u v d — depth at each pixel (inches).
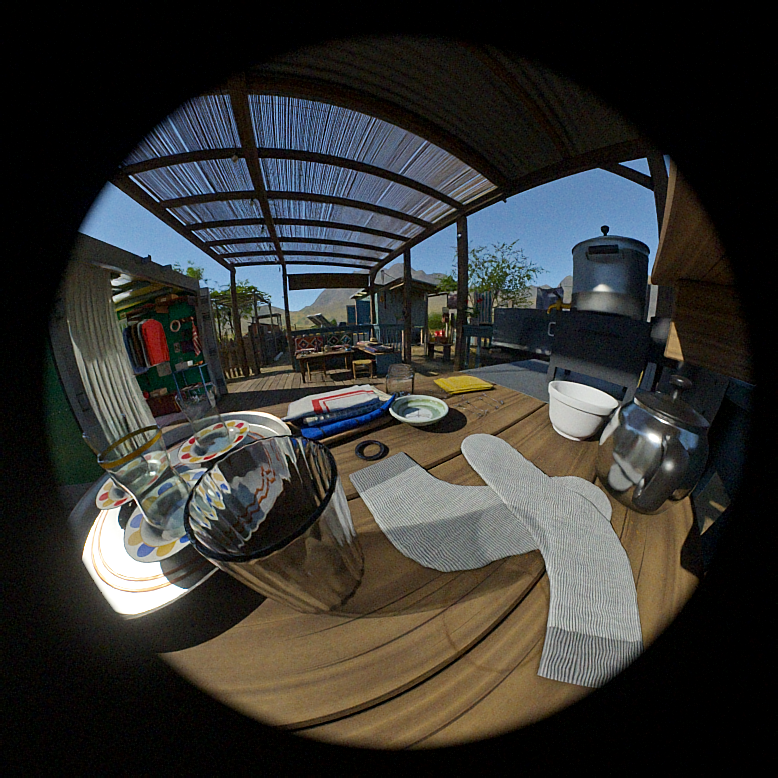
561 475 6.23
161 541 2.28
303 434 9.43
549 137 16.72
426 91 13.98
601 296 11.23
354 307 378.16
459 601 2.88
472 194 54.17
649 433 3.21
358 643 2.02
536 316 49.44
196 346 77.02
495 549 3.94
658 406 3.14
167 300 54.42
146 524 2.41
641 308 8.92
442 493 6.19
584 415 7.19
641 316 9.19
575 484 5.39
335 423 10.50
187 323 70.91
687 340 2.81
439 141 28.25
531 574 3.10
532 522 4.35
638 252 7.13
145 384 63.26
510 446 8.41
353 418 11.06
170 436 7.48
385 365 133.95
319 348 131.22
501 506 5.32
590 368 13.58
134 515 2.31
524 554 3.69
